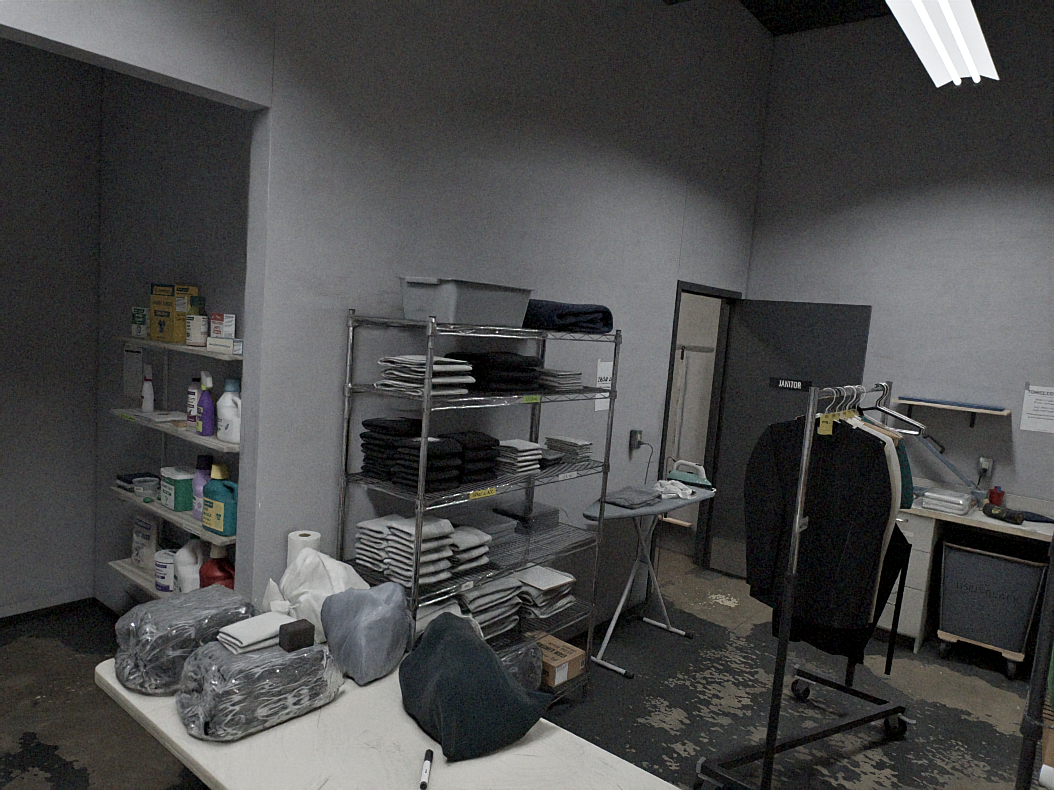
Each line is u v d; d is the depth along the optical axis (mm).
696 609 4836
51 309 3820
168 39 2082
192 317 3050
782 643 2614
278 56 2351
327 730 1886
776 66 5385
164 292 3204
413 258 2912
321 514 2720
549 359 3715
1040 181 4410
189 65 2137
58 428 3919
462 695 1839
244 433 2527
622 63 3885
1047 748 1863
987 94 4565
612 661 3990
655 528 4875
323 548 2747
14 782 2654
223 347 2834
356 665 2111
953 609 4310
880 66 4944
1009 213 4513
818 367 5097
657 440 4760
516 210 3365
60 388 3901
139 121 3609
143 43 2032
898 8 3099
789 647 4356
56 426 3910
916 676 4106
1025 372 4489
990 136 4562
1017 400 4520
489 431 3418
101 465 4044
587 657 3507
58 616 3996
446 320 2577
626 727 3344
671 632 4436
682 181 4572
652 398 4632
